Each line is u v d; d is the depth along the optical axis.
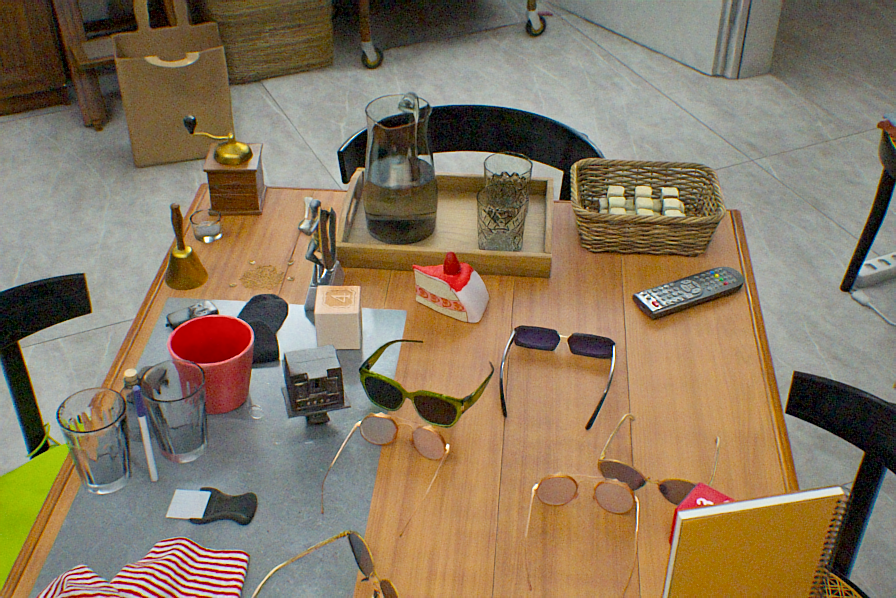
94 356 2.800
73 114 3.778
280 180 3.456
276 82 3.970
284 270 1.786
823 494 1.122
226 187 1.880
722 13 3.880
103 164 3.525
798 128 3.730
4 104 3.749
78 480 1.429
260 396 1.553
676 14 4.028
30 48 3.660
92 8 4.031
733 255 1.825
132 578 1.275
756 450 1.478
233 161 1.862
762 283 3.054
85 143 3.627
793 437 2.589
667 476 1.440
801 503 1.113
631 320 1.691
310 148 3.612
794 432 2.602
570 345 1.616
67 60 3.661
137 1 3.395
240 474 1.437
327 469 1.445
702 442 1.489
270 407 1.536
